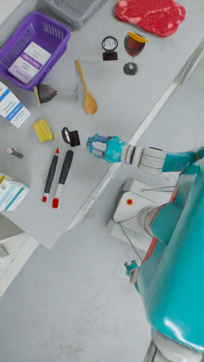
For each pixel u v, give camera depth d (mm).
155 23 749
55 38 759
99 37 767
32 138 741
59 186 703
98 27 770
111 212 1632
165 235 509
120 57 759
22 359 1557
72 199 723
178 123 1677
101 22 771
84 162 732
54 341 1565
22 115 715
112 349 1555
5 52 702
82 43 766
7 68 743
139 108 744
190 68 1376
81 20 704
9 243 1111
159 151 556
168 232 506
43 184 728
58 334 1569
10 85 757
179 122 1678
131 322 1568
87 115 744
